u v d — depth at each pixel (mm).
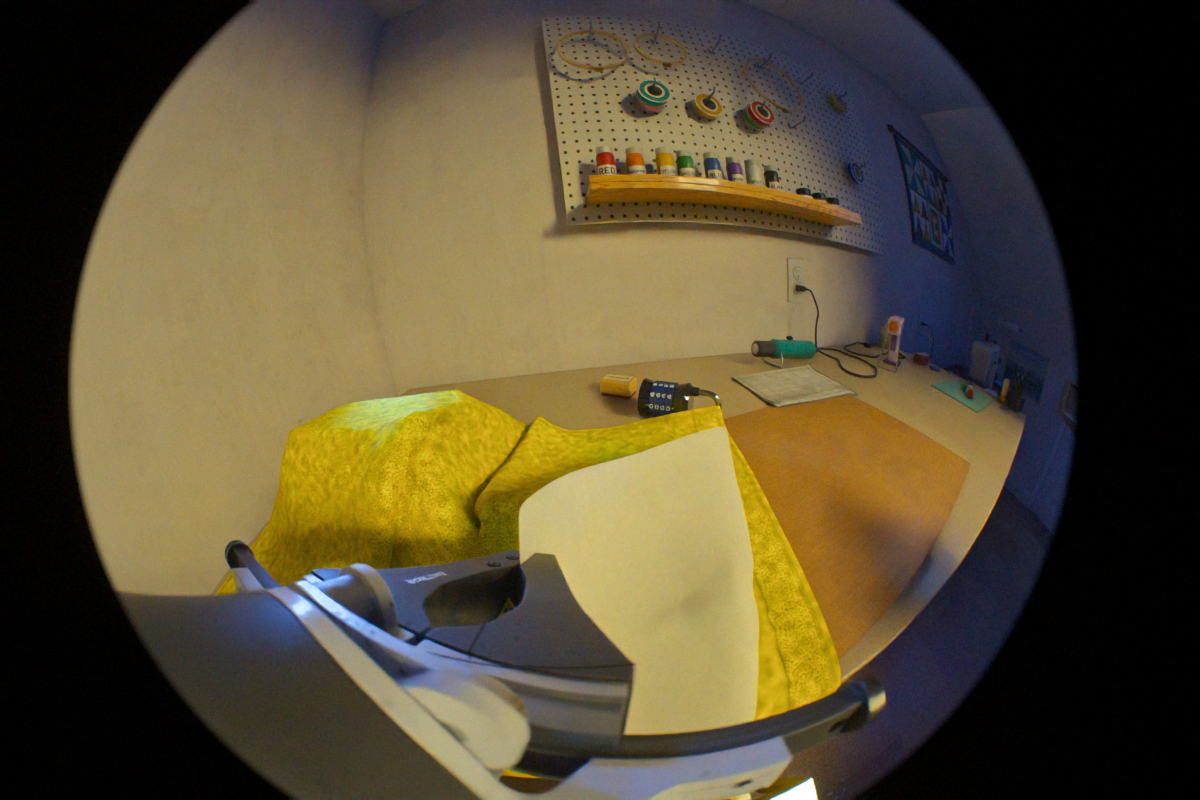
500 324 604
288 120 175
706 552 138
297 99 164
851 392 343
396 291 566
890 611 66
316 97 205
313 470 185
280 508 185
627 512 166
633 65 352
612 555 147
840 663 59
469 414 261
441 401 259
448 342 615
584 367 643
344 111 304
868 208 435
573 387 525
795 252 541
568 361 638
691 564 135
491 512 182
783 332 617
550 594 69
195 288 123
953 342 612
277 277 278
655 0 250
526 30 319
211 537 115
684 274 571
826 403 332
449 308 587
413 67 337
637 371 570
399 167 457
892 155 351
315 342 382
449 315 593
